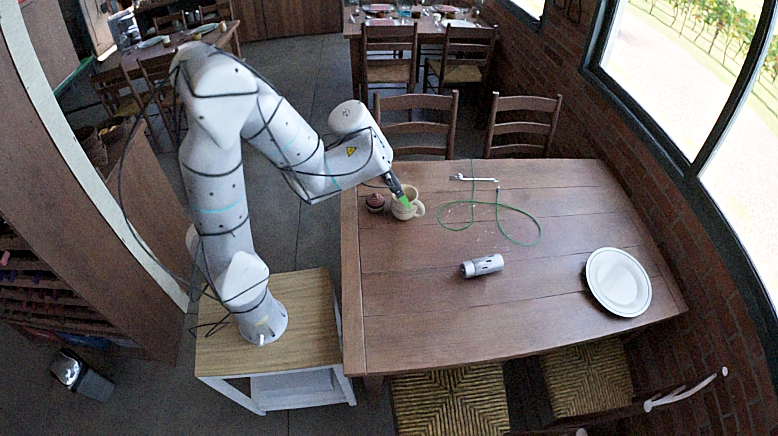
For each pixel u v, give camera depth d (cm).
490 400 104.3
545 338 89.0
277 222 215.6
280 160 66.1
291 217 218.3
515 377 137.8
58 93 224.9
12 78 57.5
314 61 370.8
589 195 125.8
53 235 81.5
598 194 126.3
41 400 124.6
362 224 116.6
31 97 67.4
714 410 72.3
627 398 98.9
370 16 263.5
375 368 85.4
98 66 455.7
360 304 97.7
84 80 421.4
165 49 246.5
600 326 90.0
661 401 60.1
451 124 152.0
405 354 87.9
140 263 135.0
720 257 80.5
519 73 227.6
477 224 116.4
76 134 111.1
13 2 47.8
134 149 133.3
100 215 108.0
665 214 108.6
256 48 410.6
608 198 124.9
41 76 70.2
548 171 134.6
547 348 87.1
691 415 83.2
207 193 51.4
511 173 133.3
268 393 128.3
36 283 87.2
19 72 59.9
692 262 94.2
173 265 166.7
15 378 128.2
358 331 92.3
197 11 391.4
